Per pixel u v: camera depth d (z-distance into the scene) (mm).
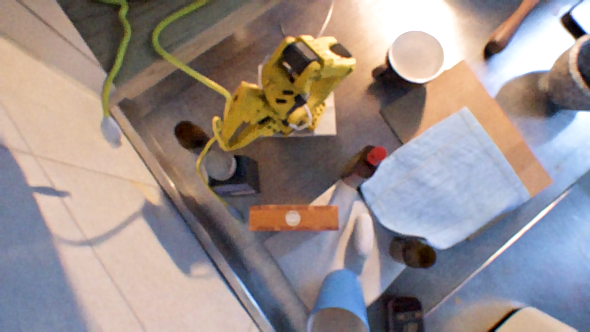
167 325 273
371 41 676
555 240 616
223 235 601
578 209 627
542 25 693
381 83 660
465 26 688
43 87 367
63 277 202
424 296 592
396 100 650
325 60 397
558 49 685
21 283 172
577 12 681
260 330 497
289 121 502
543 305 595
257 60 662
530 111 659
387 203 614
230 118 418
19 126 269
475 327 585
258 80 654
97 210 296
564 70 587
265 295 585
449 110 650
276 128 433
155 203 451
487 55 678
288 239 602
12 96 291
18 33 362
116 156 435
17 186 219
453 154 629
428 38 618
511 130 646
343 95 654
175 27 236
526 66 676
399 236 573
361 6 689
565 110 661
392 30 681
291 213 484
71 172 298
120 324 221
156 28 232
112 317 218
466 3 697
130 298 252
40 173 253
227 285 499
